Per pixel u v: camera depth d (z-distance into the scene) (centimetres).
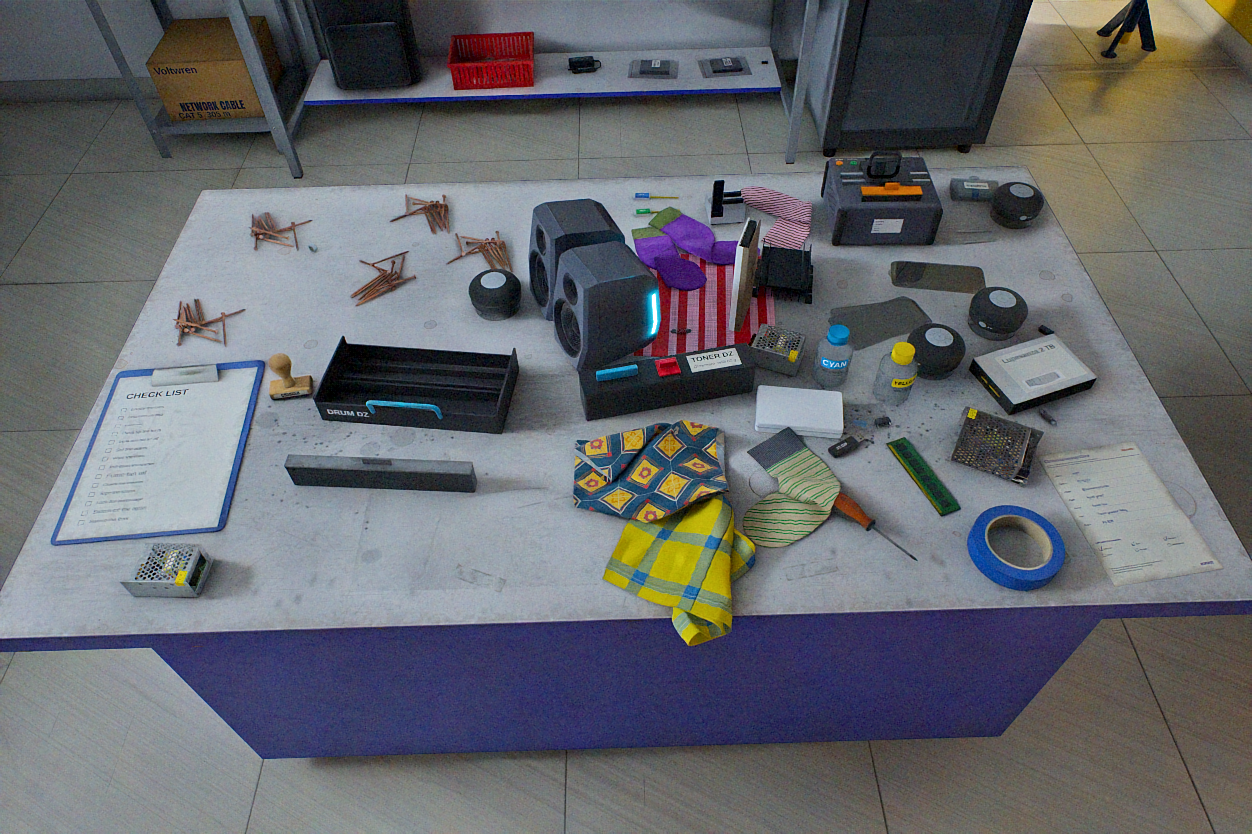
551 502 116.5
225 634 105.2
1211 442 217.3
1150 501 114.8
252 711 146.3
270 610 106.7
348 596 107.7
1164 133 308.6
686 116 321.7
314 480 119.6
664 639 129.2
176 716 175.9
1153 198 283.8
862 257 148.8
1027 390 124.7
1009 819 160.4
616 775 166.8
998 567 106.0
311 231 156.3
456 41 312.6
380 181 297.8
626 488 116.1
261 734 154.4
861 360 132.8
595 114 323.7
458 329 138.8
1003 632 130.2
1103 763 166.7
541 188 163.7
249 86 294.9
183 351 136.7
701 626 103.8
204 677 135.5
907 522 113.4
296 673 135.2
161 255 273.5
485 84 304.7
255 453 122.9
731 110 323.9
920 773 166.1
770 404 124.4
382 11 287.3
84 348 246.5
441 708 147.3
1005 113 319.2
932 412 125.7
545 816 162.2
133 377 132.5
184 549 110.1
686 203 159.8
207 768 169.1
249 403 128.8
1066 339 134.9
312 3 285.6
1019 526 111.8
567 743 161.6
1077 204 282.4
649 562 109.6
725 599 104.4
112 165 307.1
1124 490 116.0
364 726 152.7
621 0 312.1
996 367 127.7
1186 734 170.0
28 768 169.7
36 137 320.1
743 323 138.3
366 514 115.7
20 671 182.9
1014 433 118.3
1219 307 249.3
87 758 170.7
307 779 167.3
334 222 157.9
